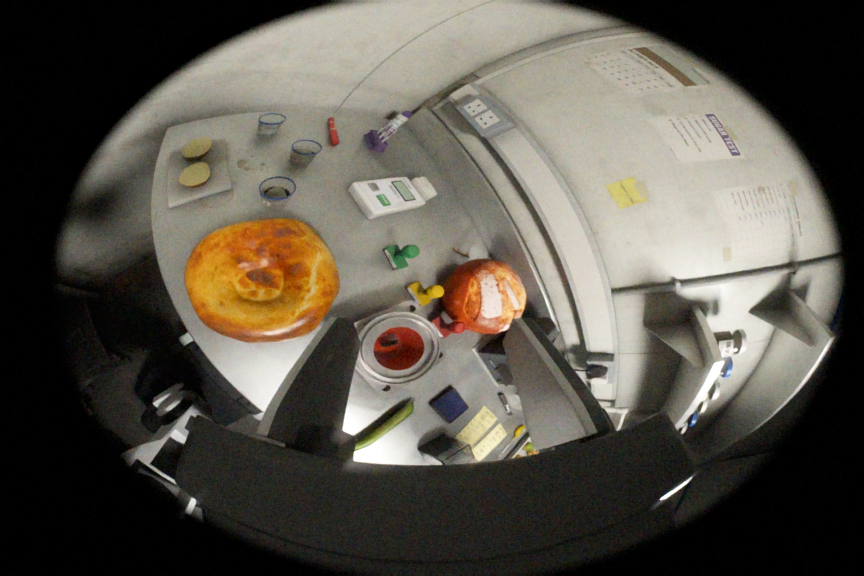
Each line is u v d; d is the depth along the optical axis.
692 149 0.155
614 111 0.204
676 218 0.283
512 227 0.524
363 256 0.350
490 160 0.465
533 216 0.501
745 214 0.144
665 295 0.379
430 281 0.440
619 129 0.234
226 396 0.491
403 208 0.391
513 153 0.392
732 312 0.247
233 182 0.194
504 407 0.526
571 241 0.447
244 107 0.149
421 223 0.452
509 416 0.548
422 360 0.328
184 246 0.150
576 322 0.587
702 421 0.322
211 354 0.162
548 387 0.050
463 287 0.399
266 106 0.189
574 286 0.503
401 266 0.378
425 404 0.369
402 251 0.341
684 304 0.349
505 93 0.295
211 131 0.122
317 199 0.300
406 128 0.476
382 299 0.361
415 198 0.408
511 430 0.547
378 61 0.164
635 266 0.404
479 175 0.482
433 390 0.390
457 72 0.266
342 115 0.327
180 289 0.145
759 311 0.173
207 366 0.472
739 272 0.210
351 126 0.347
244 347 0.199
